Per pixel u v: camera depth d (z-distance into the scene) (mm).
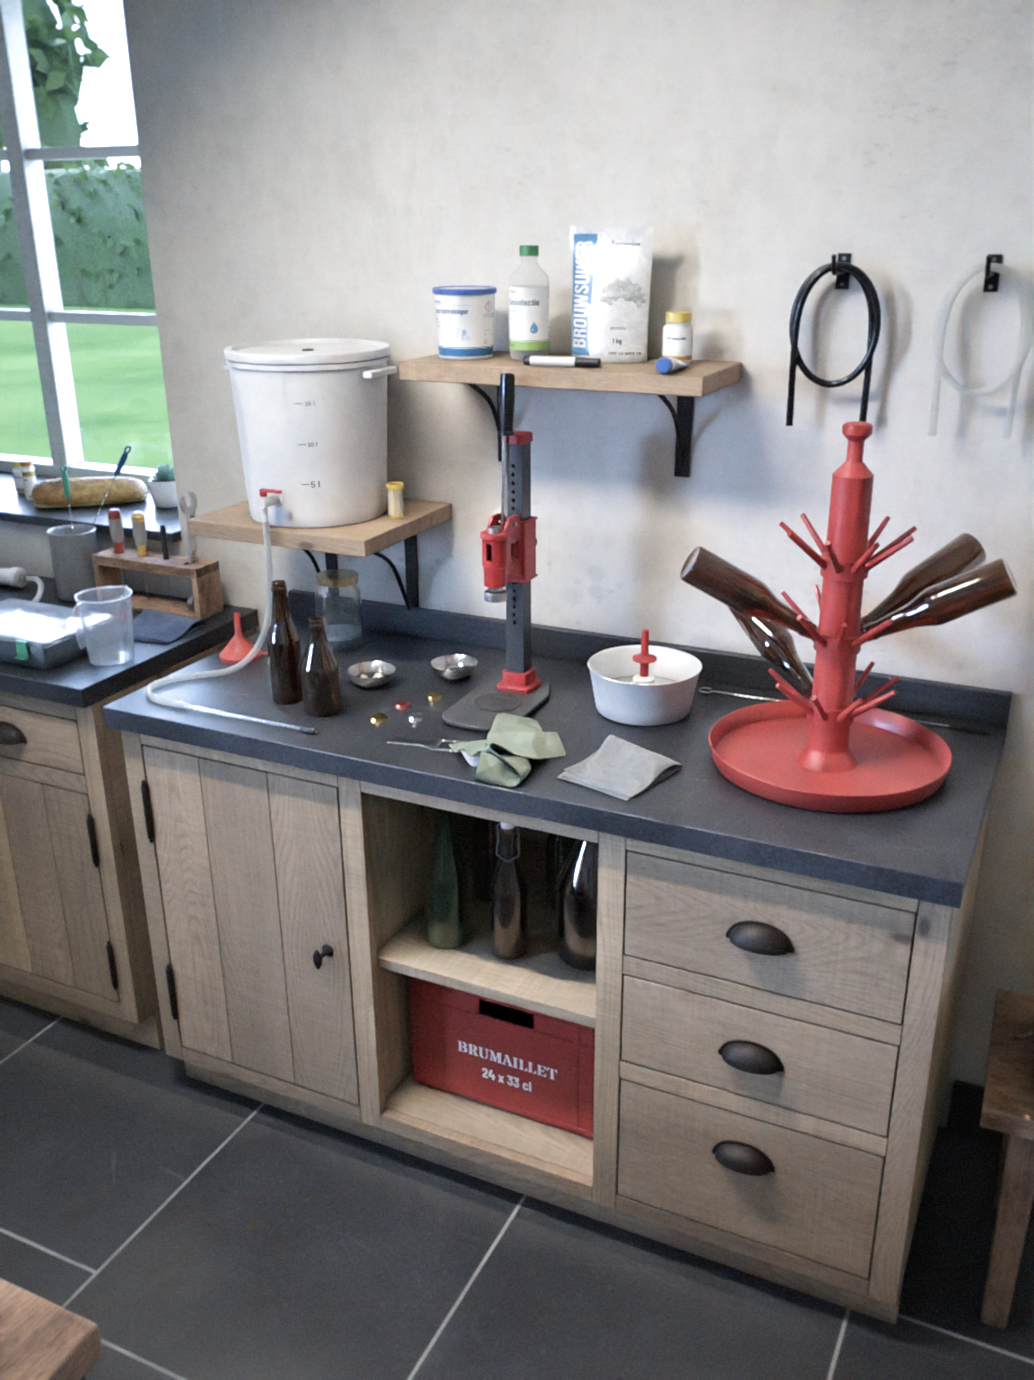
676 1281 2111
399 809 2234
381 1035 2277
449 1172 2354
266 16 2286
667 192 2079
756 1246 2032
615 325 2094
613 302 2085
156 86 2437
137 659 2472
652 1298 2078
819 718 1929
